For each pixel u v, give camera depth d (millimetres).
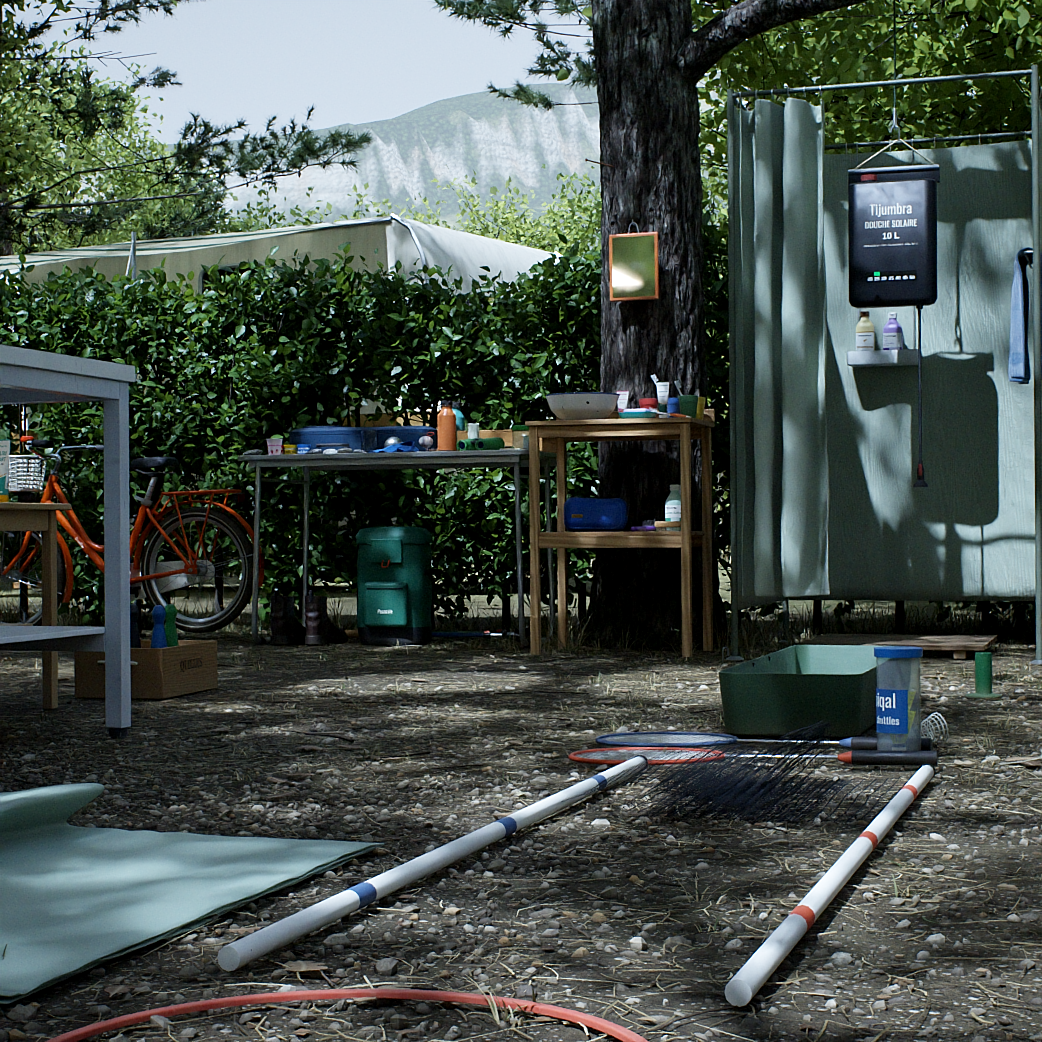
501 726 4210
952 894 2264
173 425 8333
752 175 6322
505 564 8141
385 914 2173
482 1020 1700
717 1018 1690
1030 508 6909
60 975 1804
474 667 6041
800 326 6150
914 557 7022
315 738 4003
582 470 7809
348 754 3740
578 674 5657
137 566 7783
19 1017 1703
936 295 6549
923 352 7029
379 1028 1658
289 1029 1675
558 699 4928
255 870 2341
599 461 7075
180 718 4406
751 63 10216
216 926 2079
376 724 4315
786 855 2539
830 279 7133
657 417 6818
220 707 4695
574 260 7770
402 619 7131
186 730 4210
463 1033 1657
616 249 6905
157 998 1778
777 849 2590
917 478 6583
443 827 2808
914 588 7020
